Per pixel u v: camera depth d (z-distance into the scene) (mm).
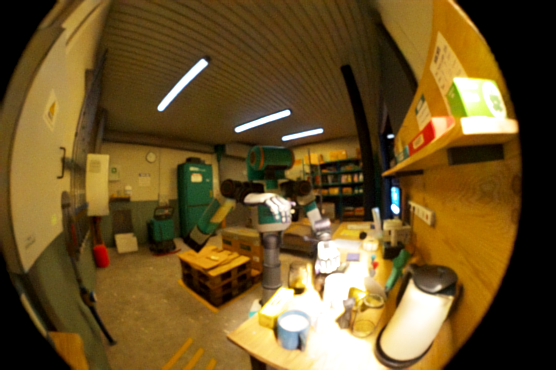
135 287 1446
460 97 76
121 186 2965
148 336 728
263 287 878
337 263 527
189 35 1085
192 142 4658
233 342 287
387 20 483
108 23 523
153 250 2621
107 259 1722
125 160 3073
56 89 185
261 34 1190
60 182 623
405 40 431
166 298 1403
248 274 1832
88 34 348
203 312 1271
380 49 857
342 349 202
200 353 703
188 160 4237
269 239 899
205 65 1598
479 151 76
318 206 5431
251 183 869
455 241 205
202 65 1492
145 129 3204
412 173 605
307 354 217
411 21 248
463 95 68
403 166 429
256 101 2618
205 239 625
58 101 235
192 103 2475
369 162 1453
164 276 1923
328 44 1249
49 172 260
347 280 417
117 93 1637
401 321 138
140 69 1358
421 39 271
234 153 5404
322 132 5115
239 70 1772
